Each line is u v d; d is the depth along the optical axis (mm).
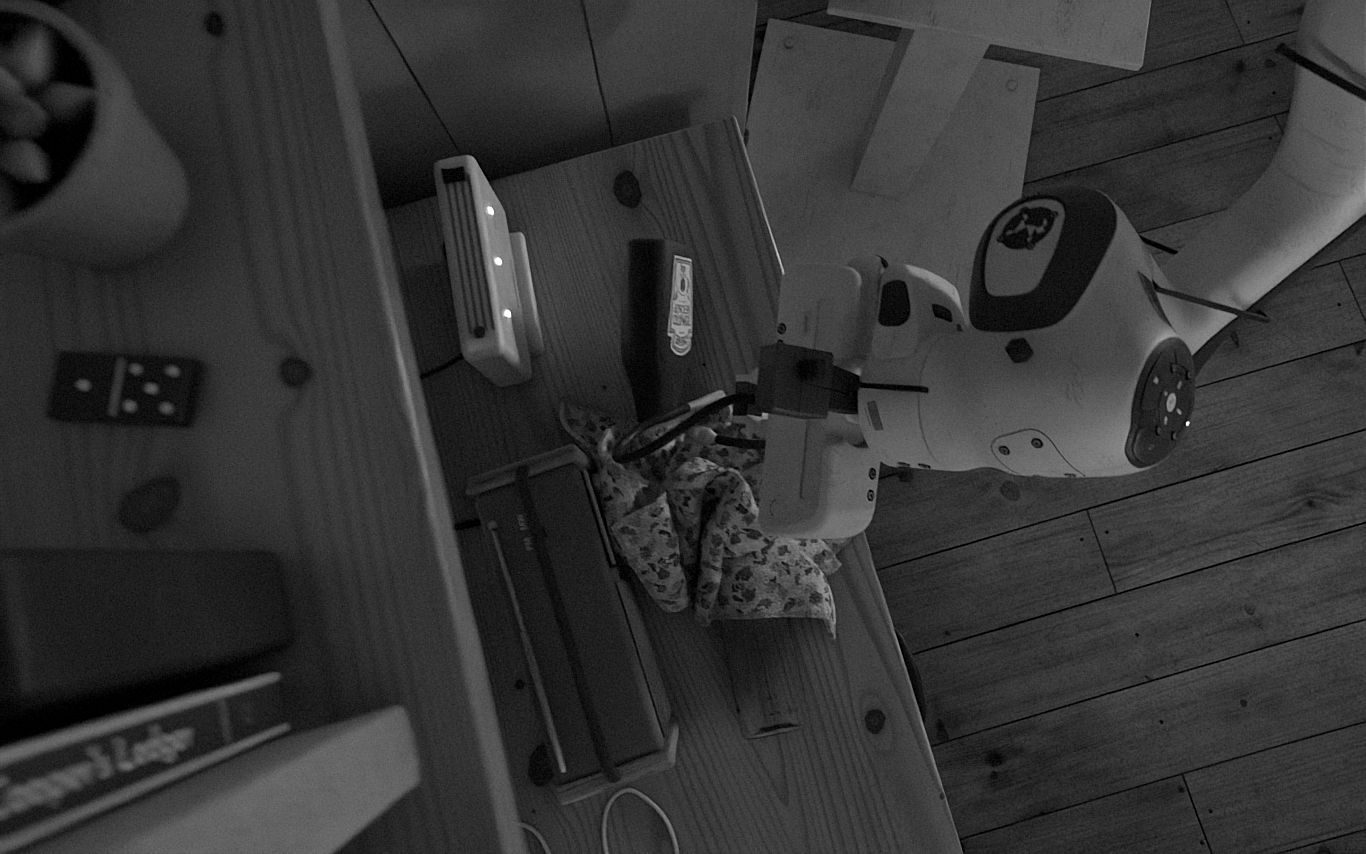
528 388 831
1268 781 1500
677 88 883
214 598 263
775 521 647
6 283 332
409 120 806
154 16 352
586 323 842
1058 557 1574
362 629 306
